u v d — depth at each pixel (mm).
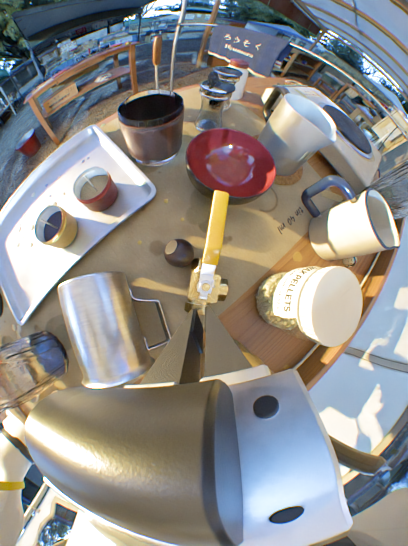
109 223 230
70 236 207
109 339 148
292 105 176
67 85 495
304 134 164
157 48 96
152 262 236
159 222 241
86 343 140
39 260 210
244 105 281
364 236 168
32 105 325
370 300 231
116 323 157
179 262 209
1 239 196
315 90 254
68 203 222
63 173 223
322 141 157
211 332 104
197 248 245
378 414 113
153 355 227
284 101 146
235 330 244
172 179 247
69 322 143
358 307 142
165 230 241
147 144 190
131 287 230
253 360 161
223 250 250
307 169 284
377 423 99
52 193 218
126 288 187
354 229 178
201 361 211
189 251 208
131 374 150
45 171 216
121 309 167
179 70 1180
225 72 172
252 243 256
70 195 223
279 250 261
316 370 213
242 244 254
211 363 78
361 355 241
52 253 215
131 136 175
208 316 126
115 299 164
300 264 265
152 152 207
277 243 262
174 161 250
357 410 159
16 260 202
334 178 165
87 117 1009
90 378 138
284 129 176
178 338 107
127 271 230
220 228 178
